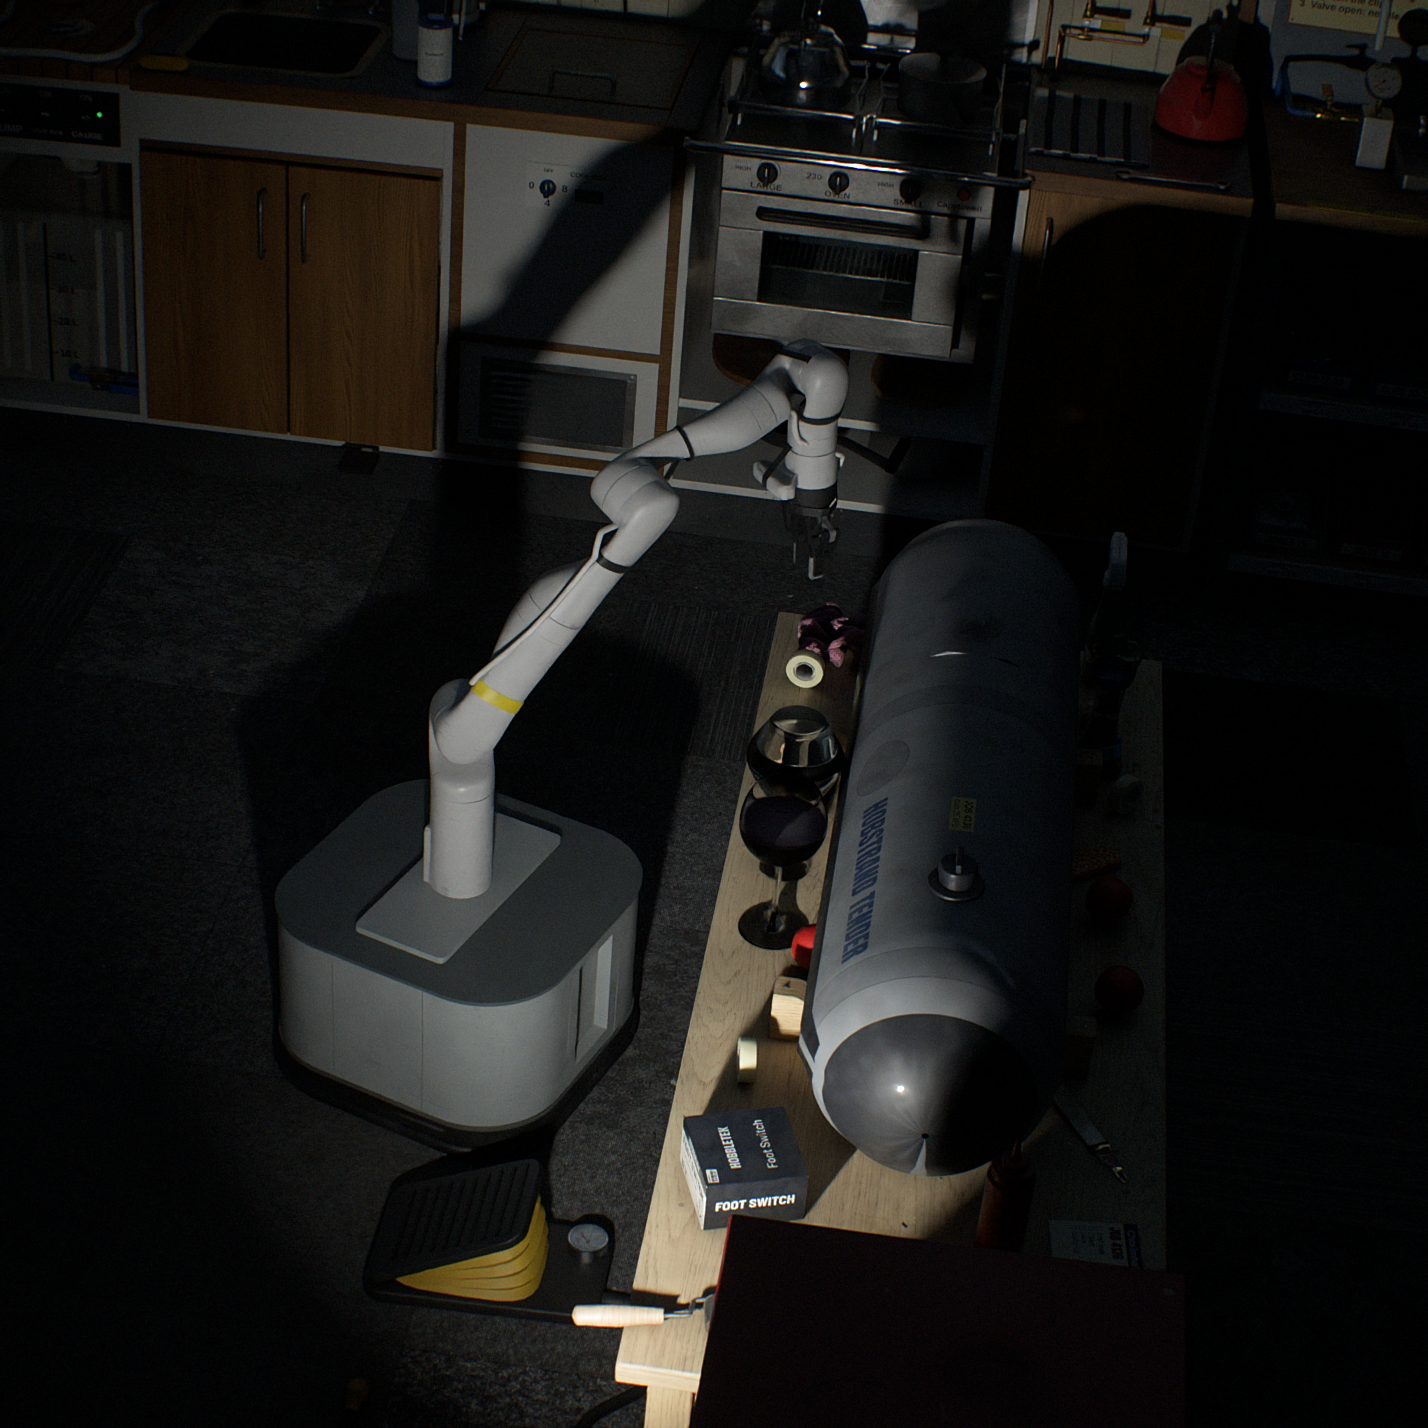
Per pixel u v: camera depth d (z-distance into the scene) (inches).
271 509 216.28
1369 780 195.42
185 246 206.41
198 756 187.12
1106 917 141.71
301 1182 152.98
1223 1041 169.54
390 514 216.95
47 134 203.07
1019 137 203.29
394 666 198.46
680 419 213.23
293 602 204.81
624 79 203.76
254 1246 148.41
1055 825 133.30
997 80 205.88
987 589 147.56
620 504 143.91
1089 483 207.87
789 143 199.79
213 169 202.61
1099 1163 127.48
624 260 203.48
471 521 216.93
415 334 208.16
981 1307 101.64
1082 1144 128.53
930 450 214.38
